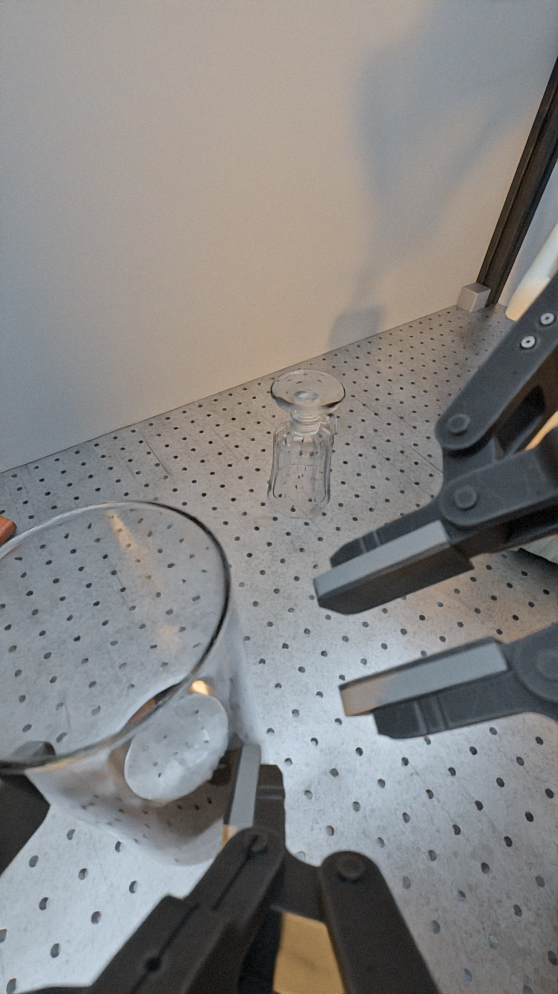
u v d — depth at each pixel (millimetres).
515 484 91
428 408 628
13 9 307
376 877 79
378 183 567
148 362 542
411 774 332
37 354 461
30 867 292
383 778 330
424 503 510
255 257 534
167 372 567
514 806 321
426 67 504
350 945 67
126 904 282
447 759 339
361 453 563
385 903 74
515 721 358
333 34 429
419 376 680
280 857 84
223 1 367
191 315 534
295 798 320
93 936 272
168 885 288
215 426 591
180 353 560
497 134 628
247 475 532
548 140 646
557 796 325
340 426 597
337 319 683
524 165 684
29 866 293
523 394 100
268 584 435
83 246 422
